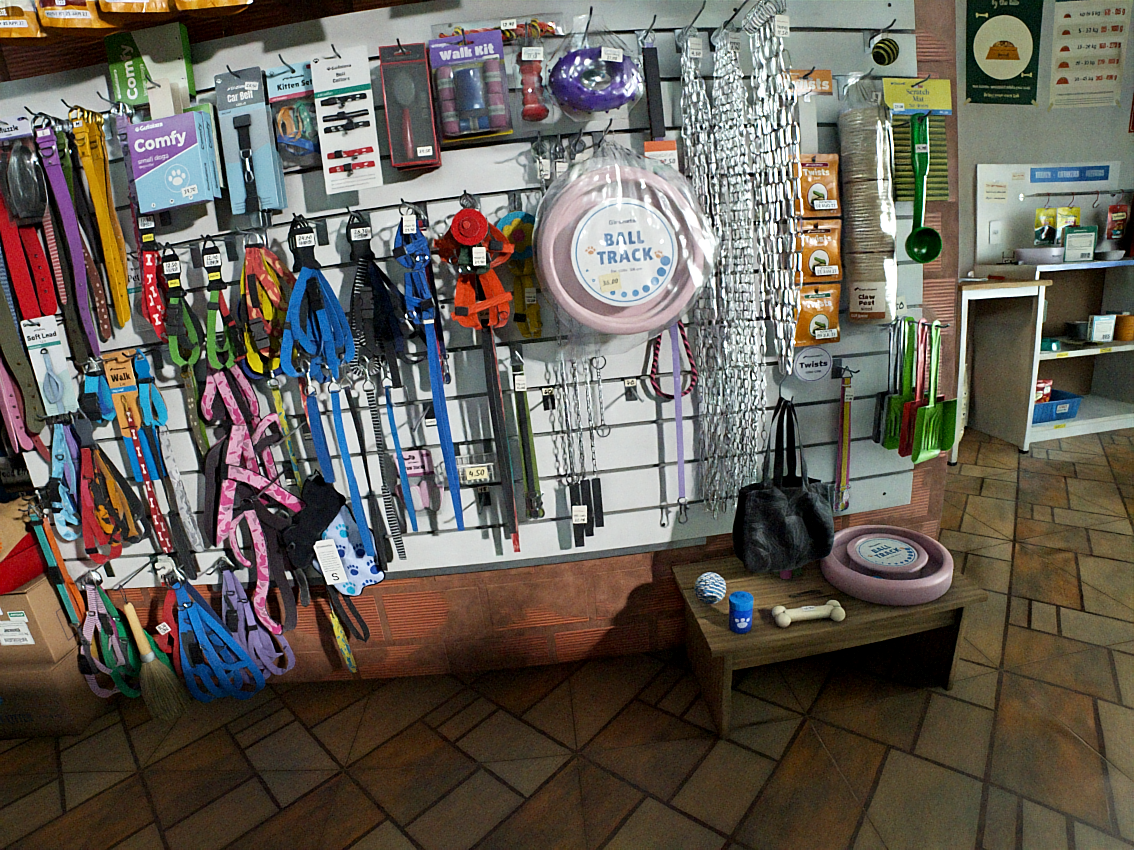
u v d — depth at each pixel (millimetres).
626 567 1344
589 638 1390
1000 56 2271
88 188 1026
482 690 1336
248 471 1118
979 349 2578
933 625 1069
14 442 1073
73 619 1158
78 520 1150
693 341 1168
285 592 1224
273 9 996
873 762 971
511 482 1142
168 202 930
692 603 1171
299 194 1058
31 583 1163
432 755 1139
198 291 1109
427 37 993
